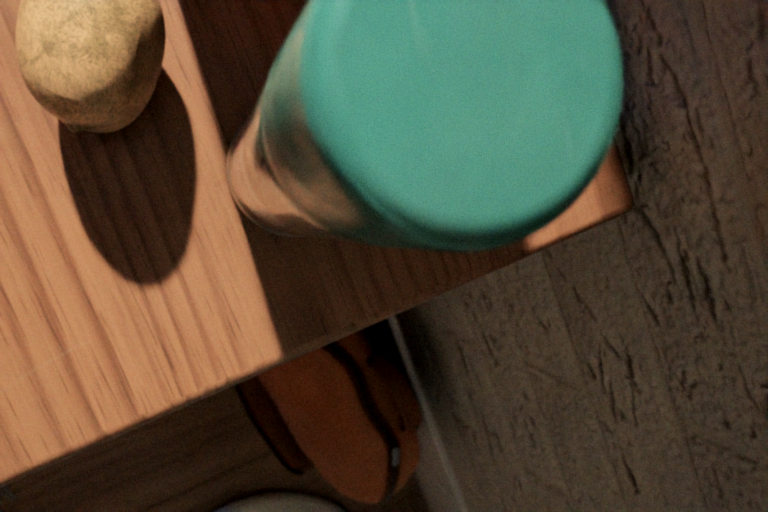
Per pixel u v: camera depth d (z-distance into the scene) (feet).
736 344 0.938
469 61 0.291
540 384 1.647
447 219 0.294
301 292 0.828
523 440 1.924
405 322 2.685
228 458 3.513
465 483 2.841
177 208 0.782
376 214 0.294
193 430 3.455
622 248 1.114
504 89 0.296
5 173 0.733
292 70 0.300
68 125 0.678
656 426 1.222
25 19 0.611
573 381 1.478
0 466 0.755
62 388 0.765
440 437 2.919
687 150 0.878
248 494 3.556
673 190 0.932
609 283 1.177
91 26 0.602
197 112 0.780
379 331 3.075
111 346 0.775
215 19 0.777
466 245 0.304
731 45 0.752
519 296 1.554
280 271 0.819
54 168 0.745
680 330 1.043
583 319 1.315
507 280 1.581
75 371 0.767
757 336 0.895
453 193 0.293
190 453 3.460
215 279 0.800
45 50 0.603
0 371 0.747
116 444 3.362
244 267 0.808
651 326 1.110
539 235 0.906
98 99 0.626
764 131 0.756
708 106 0.823
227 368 0.812
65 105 0.624
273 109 0.362
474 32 0.290
